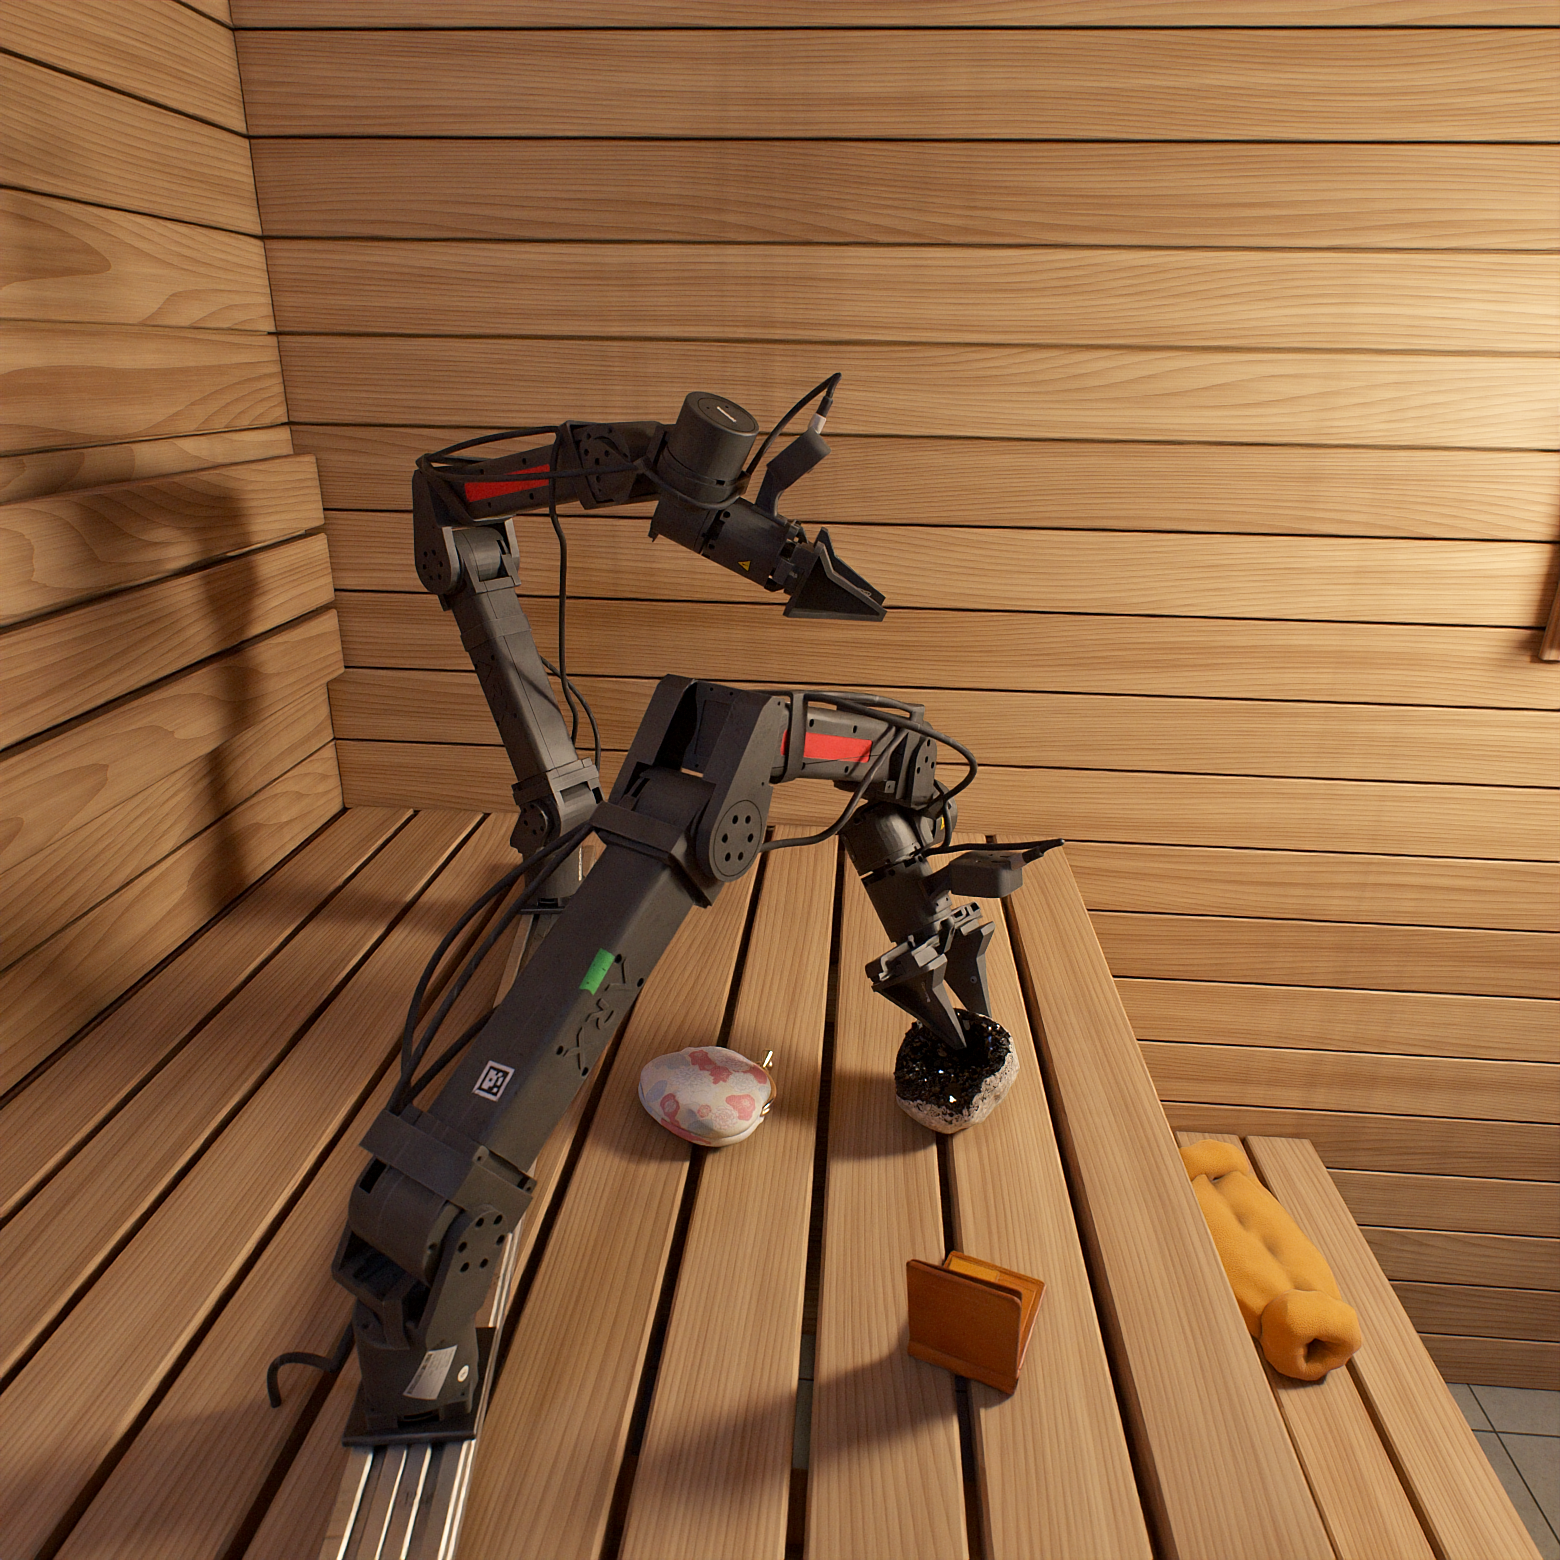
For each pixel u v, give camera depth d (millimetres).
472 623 1077
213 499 1111
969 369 1227
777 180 1173
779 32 1124
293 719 1344
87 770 945
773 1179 820
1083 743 1376
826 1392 652
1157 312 1192
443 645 1392
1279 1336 1160
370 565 1361
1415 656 1307
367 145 1190
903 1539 572
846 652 1356
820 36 1123
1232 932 1456
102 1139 850
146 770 1024
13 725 860
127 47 1001
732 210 1187
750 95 1146
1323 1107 1545
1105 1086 932
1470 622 1287
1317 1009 1489
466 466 1022
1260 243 1161
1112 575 1298
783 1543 571
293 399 1294
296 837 1364
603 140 1173
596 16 1131
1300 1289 1212
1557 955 1434
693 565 1331
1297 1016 1495
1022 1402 648
